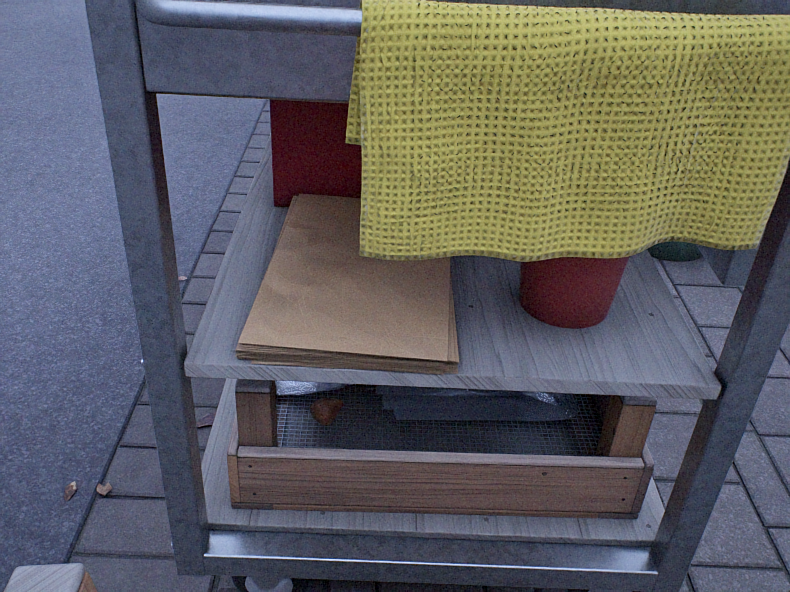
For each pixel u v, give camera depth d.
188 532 0.868
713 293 1.738
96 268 1.694
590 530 0.935
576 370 0.760
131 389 1.365
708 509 0.840
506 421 1.075
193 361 0.742
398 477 0.907
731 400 0.755
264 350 0.734
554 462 0.899
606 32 0.493
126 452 1.238
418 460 0.893
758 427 1.365
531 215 0.558
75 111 2.474
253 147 2.308
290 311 0.779
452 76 0.509
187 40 0.572
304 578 0.913
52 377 1.381
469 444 1.048
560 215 0.565
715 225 0.571
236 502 0.932
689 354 0.792
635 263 0.944
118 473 1.200
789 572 1.110
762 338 0.713
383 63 0.506
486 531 0.925
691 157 0.542
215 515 0.925
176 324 0.720
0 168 2.093
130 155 0.618
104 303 1.583
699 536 0.864
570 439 1.067
